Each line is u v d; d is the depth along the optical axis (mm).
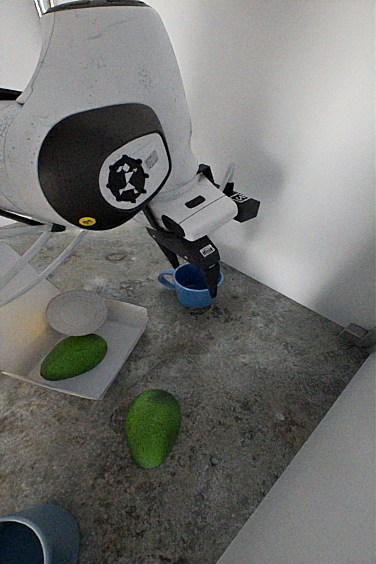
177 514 287
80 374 397
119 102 159
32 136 138
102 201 164
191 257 333
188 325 474
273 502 269
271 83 318
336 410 348
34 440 331
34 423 346
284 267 493
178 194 252
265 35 293
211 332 465
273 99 327
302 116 318
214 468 319
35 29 482
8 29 461
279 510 244
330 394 393
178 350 436
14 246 619
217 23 316
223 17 308
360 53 252
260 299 530
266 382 402
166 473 313
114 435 340
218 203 254
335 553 147
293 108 319
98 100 151
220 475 314
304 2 256
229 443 339
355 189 329
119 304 428
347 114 288
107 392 380
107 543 268
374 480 171
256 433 349
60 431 340
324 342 461
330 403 383
